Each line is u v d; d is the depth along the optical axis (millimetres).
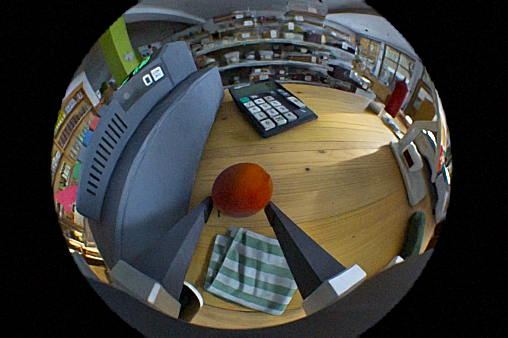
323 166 160
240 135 212
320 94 280
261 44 1121
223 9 1234
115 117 55
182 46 119
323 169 157
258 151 188
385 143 163
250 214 102
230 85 1439
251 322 53
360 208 116
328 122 209
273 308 62
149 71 80
